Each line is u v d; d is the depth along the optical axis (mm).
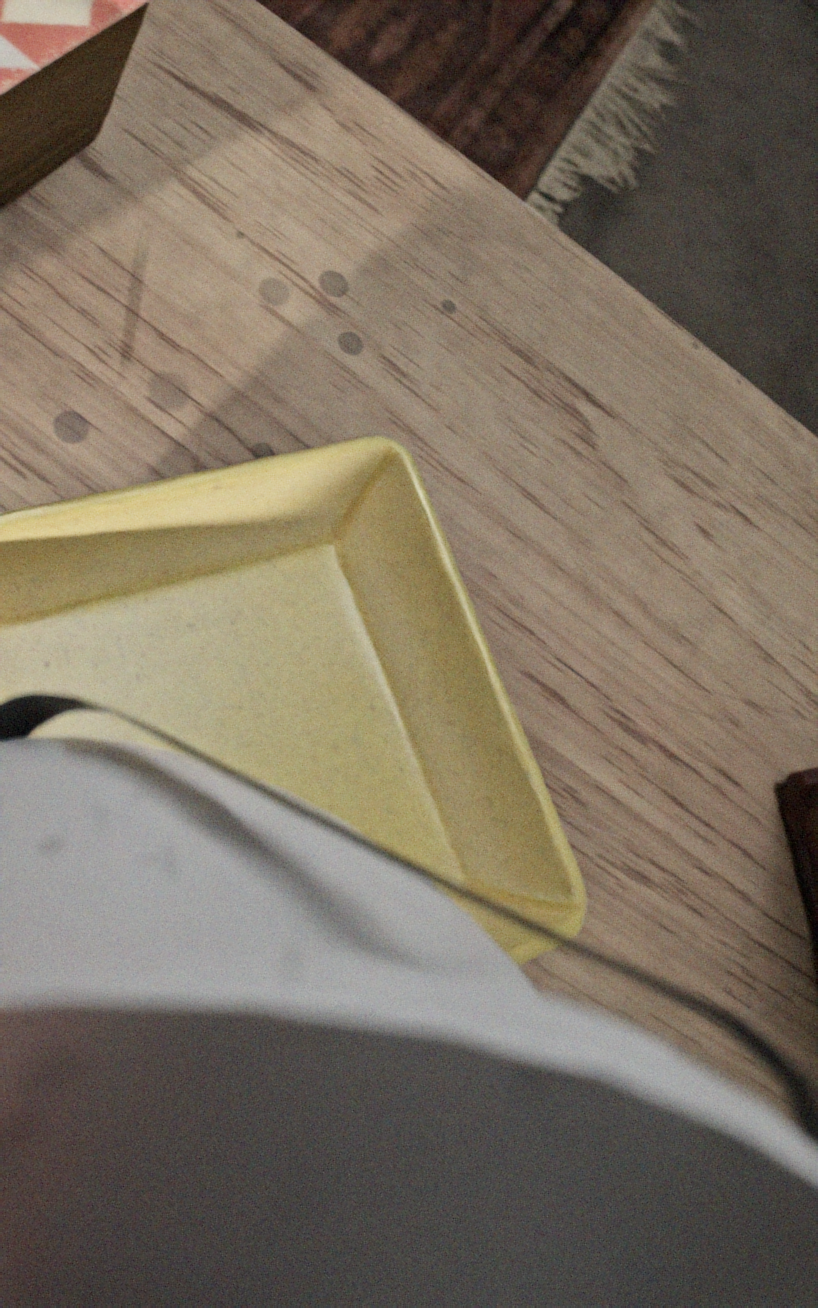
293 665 184
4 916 55
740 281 1584
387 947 68
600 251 1490
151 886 62
